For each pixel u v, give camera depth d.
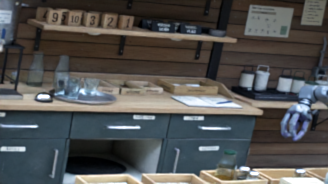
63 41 4.230
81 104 3.733
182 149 4.048
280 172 2.847
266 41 4.803
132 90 4.119
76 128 3.745
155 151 4.052
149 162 4.101
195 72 4.649
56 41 4.208
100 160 4.278
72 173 3.984
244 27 4.702
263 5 4.711
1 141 3.598
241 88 4.676
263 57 4.831
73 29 3.957
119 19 4.135
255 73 4.675
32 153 3.685
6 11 3.673
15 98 3.650
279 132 5.070
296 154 5.205
